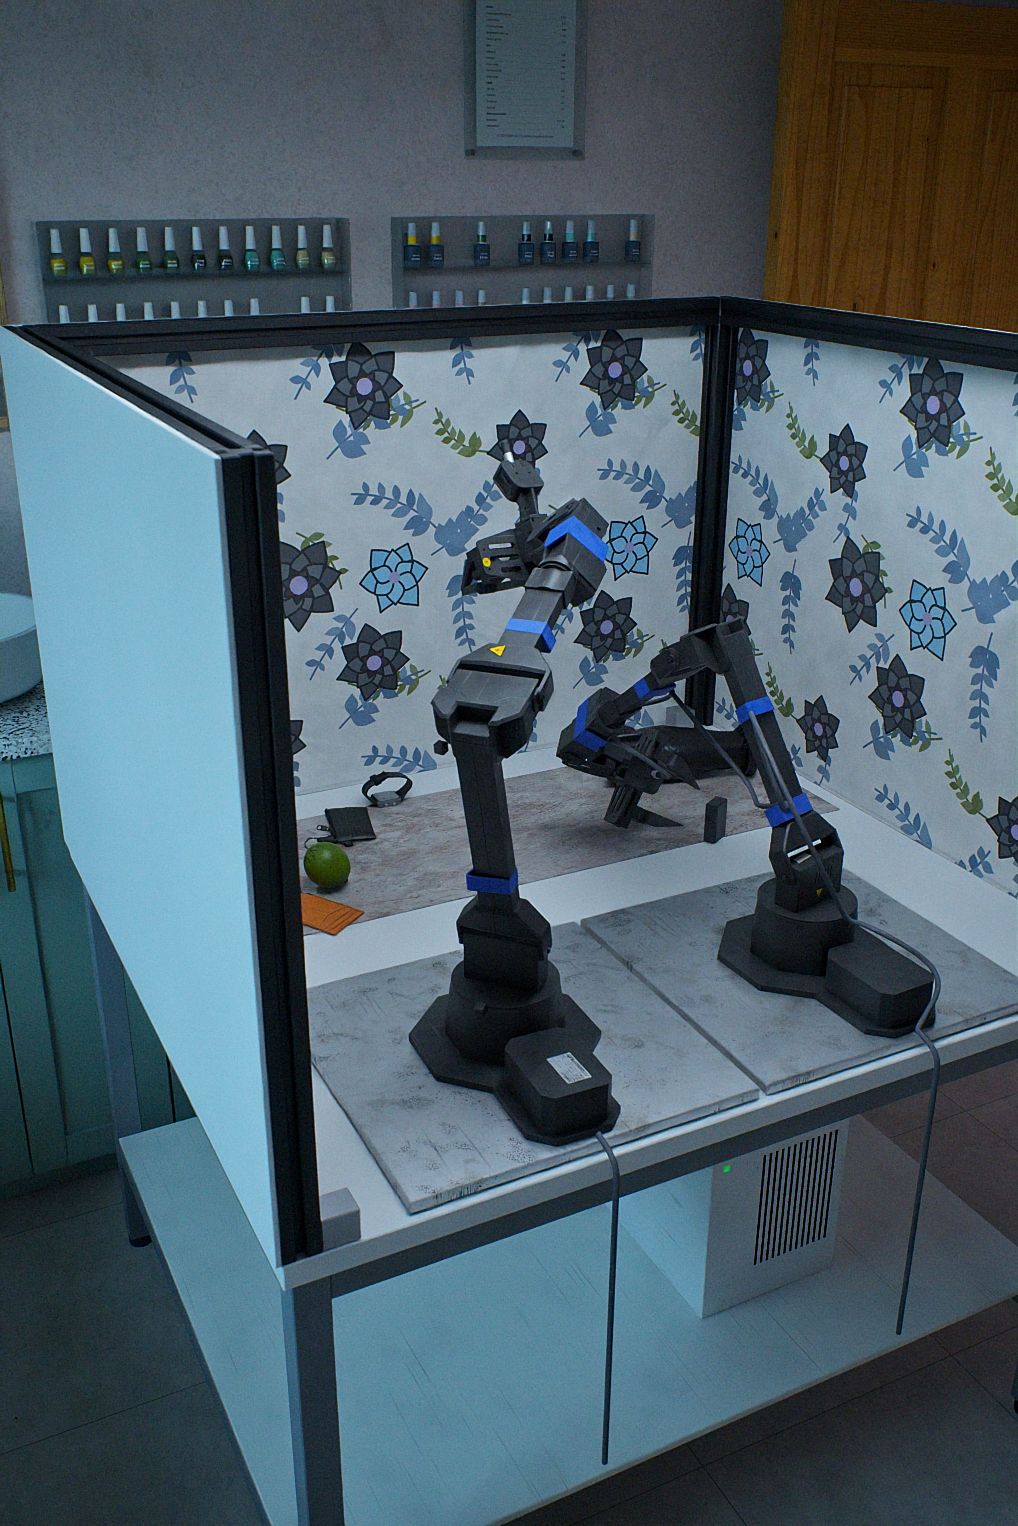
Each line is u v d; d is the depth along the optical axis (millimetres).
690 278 3007
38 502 1772
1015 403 1810
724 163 2947
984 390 1853
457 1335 1905
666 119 2855
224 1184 2186
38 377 1610
